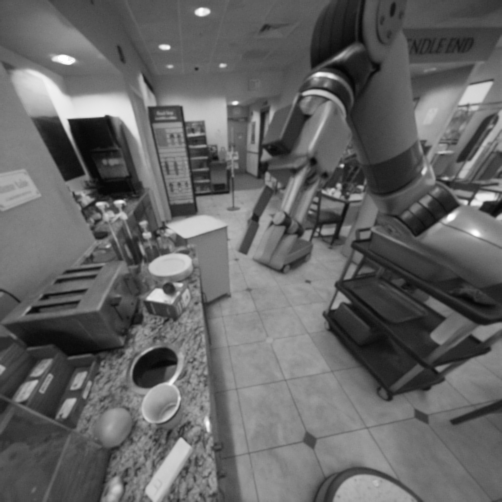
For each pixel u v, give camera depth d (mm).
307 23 2884
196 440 475
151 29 2782
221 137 5717
